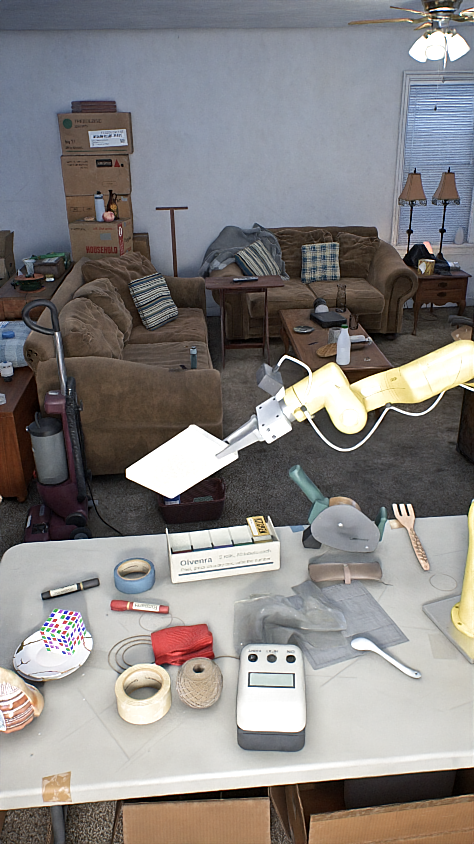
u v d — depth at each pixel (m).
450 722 1.260
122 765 1.188
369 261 5.818
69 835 1.833
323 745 1.219
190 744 1.226
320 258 5.764
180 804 1.526
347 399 1.378
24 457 3.362
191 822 1.529
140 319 4.660
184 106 5.734
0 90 5.565
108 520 3.262
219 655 1.426
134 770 1.179
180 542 1.698
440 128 6.004
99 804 1.916
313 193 6.125
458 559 1.716
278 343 5.707
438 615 1.509
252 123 5.836
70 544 1.805
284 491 3.474
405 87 5.812
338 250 5.798
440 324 6.133
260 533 1.726
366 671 1.378
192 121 5.788
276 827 1.843
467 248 6.448
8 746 1.228
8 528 3.207
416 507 3.312
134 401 3.219
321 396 1.389
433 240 6.425
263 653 1.277
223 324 5.168
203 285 5.189
